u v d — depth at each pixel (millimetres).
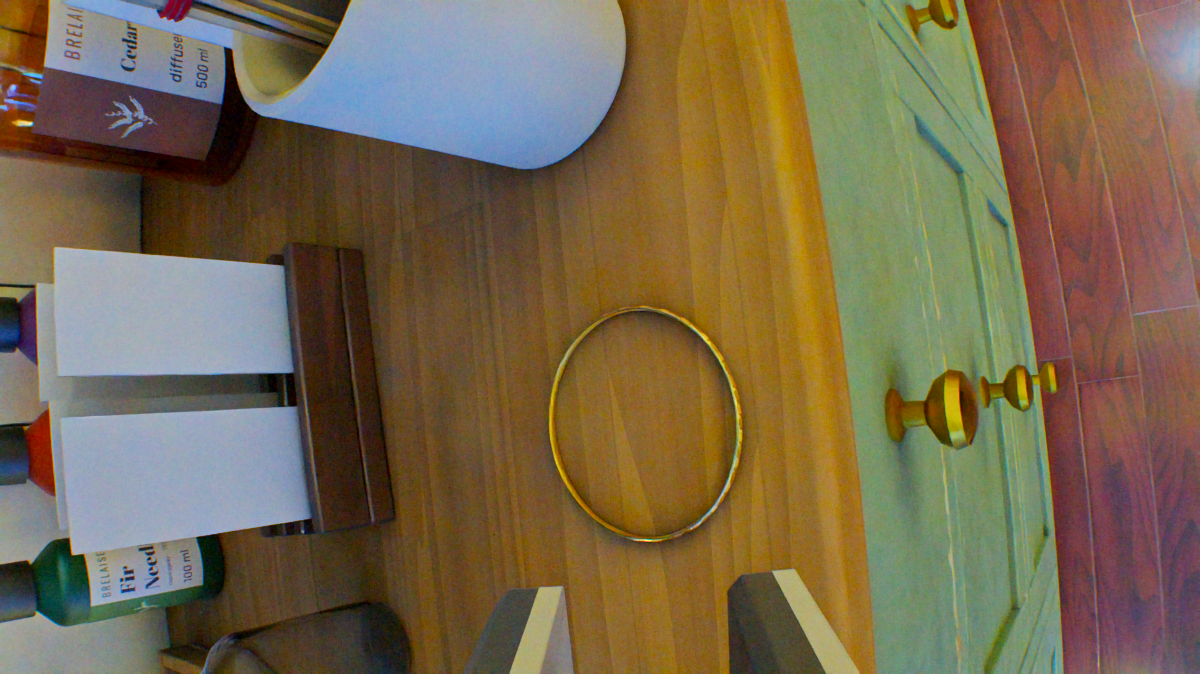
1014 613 511
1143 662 781
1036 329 873
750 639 76
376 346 285
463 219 253
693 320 196
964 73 726
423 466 267
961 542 364
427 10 150
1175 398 769
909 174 375
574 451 222
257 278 260
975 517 432
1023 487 583
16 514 383
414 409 270
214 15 145
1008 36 880
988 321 536
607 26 198
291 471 256
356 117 166
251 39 177
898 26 431
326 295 272
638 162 207
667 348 201
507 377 239
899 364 303
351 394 273
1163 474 776
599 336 216
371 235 287
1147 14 772
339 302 276
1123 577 801
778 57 185
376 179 286
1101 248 821
